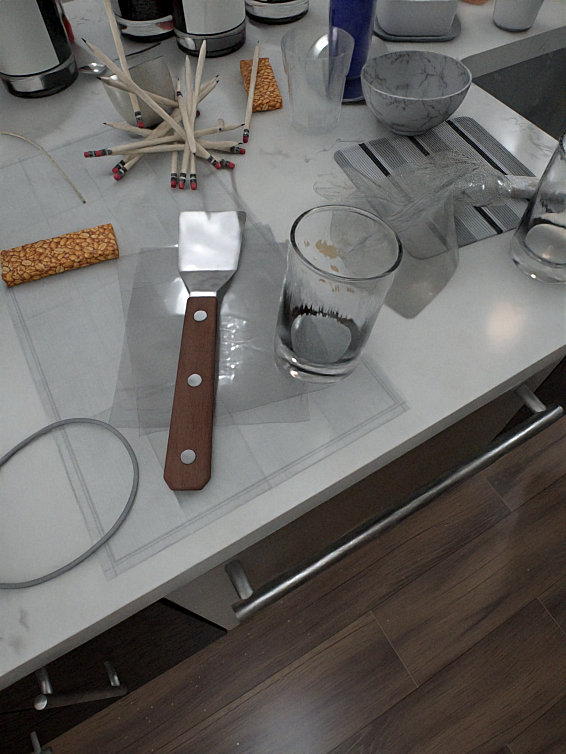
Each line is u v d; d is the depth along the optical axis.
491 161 0.588
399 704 1.066
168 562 0.358
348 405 0.422
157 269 0.506
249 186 0.572
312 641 1.135
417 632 1.140
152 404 0.425
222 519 0.374
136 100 0.560
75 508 0.379
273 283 0.494
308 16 0.797
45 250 0.503
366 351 0.450
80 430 0.413
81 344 0.459
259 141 0.618
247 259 0.511
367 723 1.049
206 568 0.383
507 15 0.747
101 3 0.840
